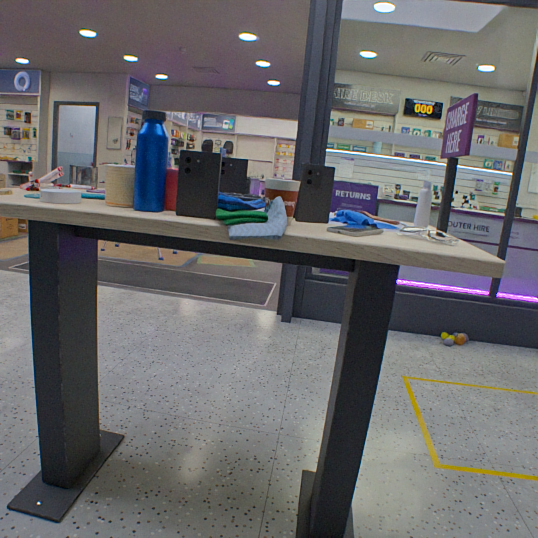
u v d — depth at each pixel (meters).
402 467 1.591
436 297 3.063
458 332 3.085
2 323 2.521
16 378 1.923
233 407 1.925
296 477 1.493
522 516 1.359
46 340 1.173
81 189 1.369
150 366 2.227
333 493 1.140
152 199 0.906
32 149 8.224
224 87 8.457
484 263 0.764
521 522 1.332
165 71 7.337
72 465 1.296
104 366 2.162
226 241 0.828
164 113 0.885
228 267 4.653
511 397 2.231
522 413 2.063
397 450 1.699
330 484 1.135
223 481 1.436
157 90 8.725
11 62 7.197
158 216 0.855
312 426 1.832
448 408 2.071
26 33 5.364
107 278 3.752
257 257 1.114
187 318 2.995
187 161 0.870
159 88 8.711
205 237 0.832
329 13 2.759
